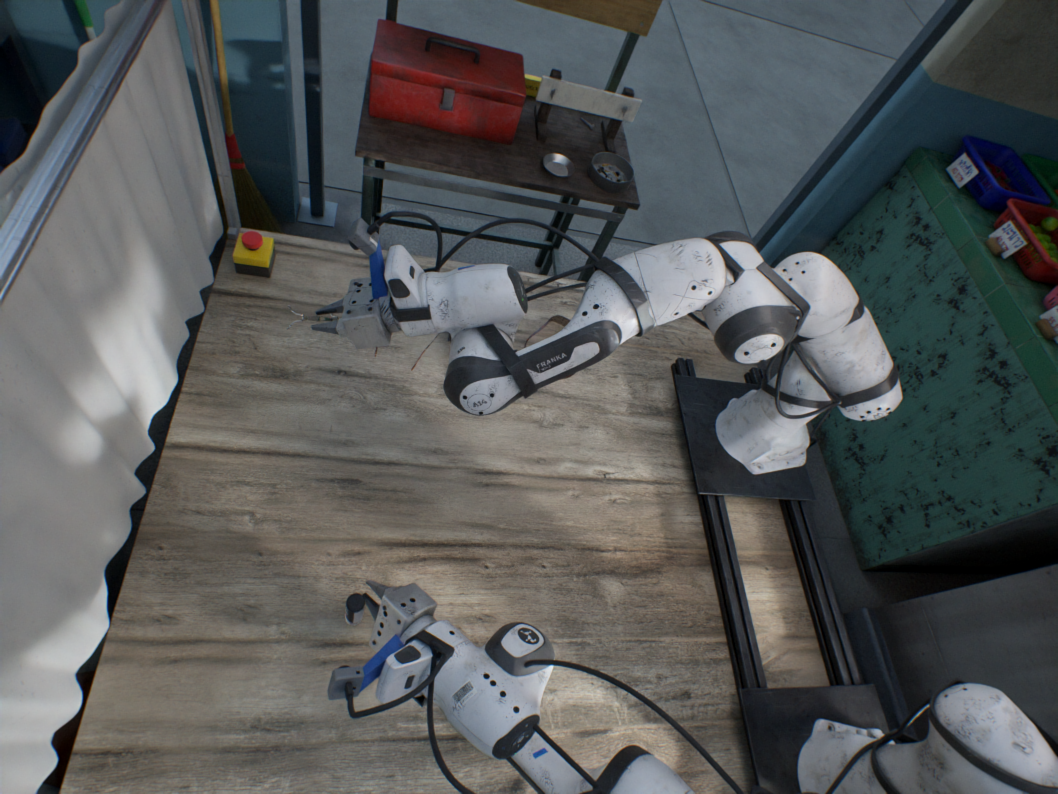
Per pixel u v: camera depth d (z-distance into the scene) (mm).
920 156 2104
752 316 790
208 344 1133
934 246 2014
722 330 818
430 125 1593
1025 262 1840
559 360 792
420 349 1259
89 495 786
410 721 902
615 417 1306
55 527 728
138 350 902
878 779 838
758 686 1042
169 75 912
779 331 791
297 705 873
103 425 843
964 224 1918
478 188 1625
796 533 1243
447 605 1004
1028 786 660
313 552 990
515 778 900
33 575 669
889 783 818
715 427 1308
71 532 769
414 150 1540
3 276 509
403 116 1566
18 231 531
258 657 891
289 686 883
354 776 848
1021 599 1604
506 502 1131
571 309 1438
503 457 1179
